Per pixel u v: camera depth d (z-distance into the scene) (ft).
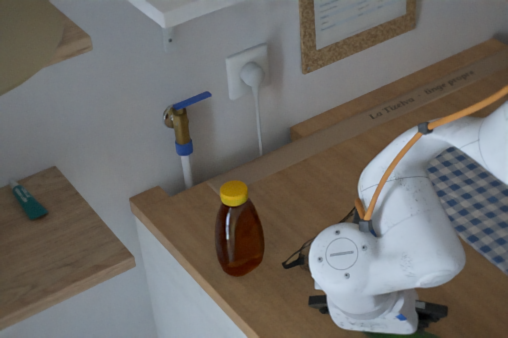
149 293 5.744
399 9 5.798
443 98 5.892
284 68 5.540
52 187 4.788
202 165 5.529
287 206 5.145
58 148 4.918
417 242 3.052
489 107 5.768
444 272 3.061
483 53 6.298
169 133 5.283
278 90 5.593
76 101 4.849
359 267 3.085
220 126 5.469
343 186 5.249
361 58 5.857
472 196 5.062
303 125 5.775
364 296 3.170
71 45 3.627
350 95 5.953
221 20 5.127
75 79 4.786
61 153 4.943
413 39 6.040
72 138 4.939
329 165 5.419
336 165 5.413
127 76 4.953
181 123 5.160
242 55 5.272
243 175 5.407
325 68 5.725
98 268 4.256
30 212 4.574
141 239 5.456
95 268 4.258
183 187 5.525
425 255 3.035
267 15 5.288
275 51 5.441
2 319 4.048
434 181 5.189
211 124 5.424
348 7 5.556
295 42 5.495
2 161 4.767
